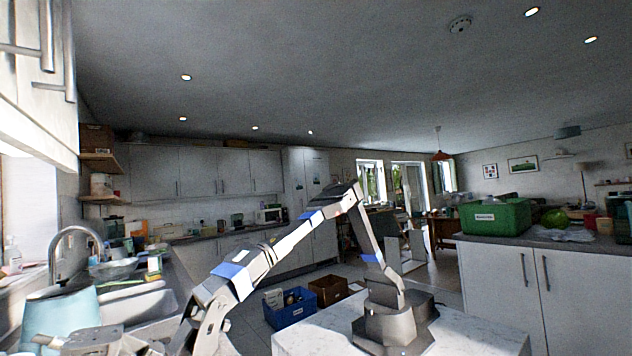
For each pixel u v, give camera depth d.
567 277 1.247
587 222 1.476
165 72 1.802
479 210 1.609
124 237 2.231
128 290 1.197
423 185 7.601
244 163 3.636
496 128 4.945
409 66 2.064
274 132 3.675
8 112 0.274
